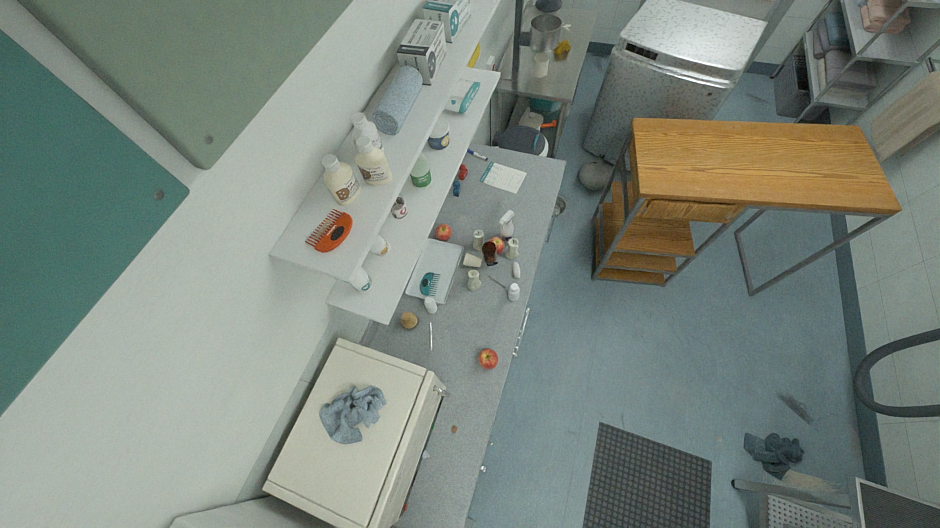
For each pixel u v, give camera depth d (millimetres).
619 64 2311
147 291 601
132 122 518
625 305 2399
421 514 1218
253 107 661
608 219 2430
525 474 1991
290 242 848
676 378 2161
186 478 783
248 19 607
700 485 1900
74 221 457
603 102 2587
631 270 2445
